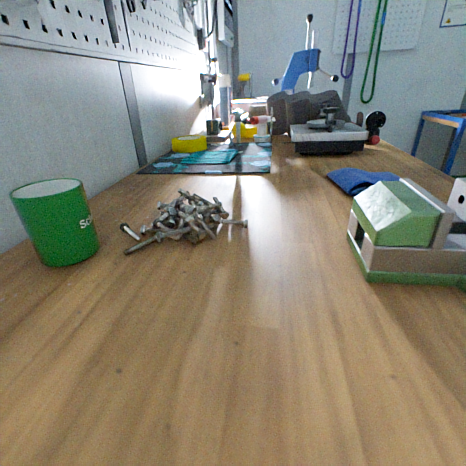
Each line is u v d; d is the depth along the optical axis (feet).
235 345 0.779
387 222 0.892
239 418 0.608
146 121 2.786
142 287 1.031
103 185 2.111
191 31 3.974
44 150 1.559
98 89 2.017
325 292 0.955
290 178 2.111
